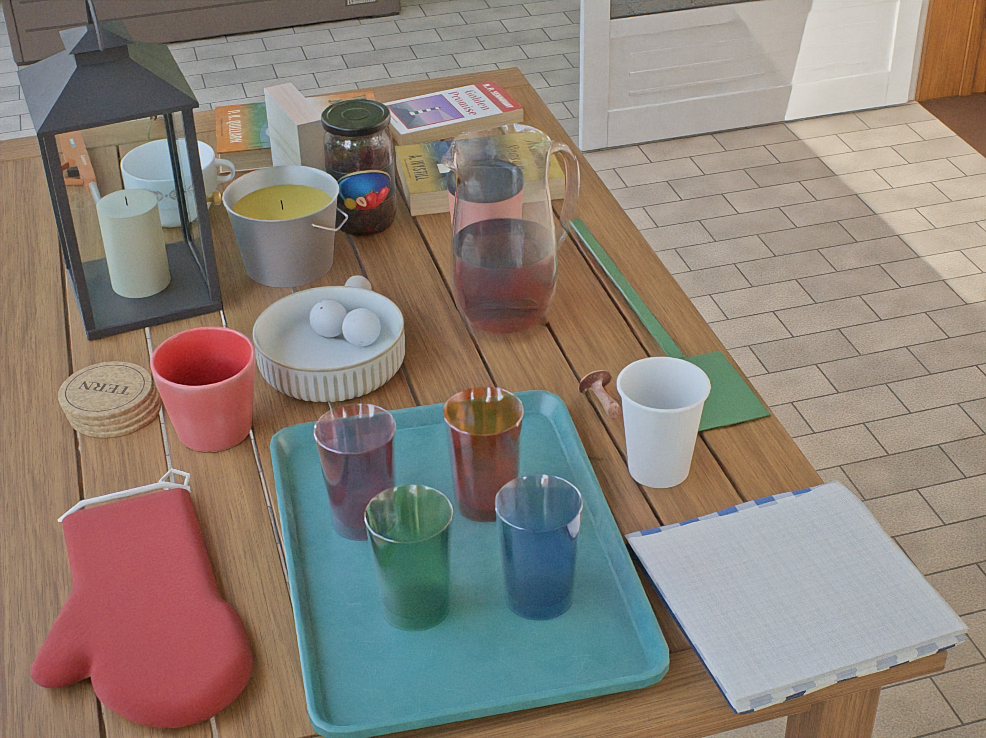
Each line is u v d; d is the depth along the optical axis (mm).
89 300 1648
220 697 1207
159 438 1525
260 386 1597
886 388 2809
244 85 4010
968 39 3760
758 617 1273
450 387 1588
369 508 1421
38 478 1475
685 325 1677
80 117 1529
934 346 2921
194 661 1231
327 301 1636
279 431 1495
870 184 3476
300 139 1849
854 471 2608
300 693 1234
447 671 1246
